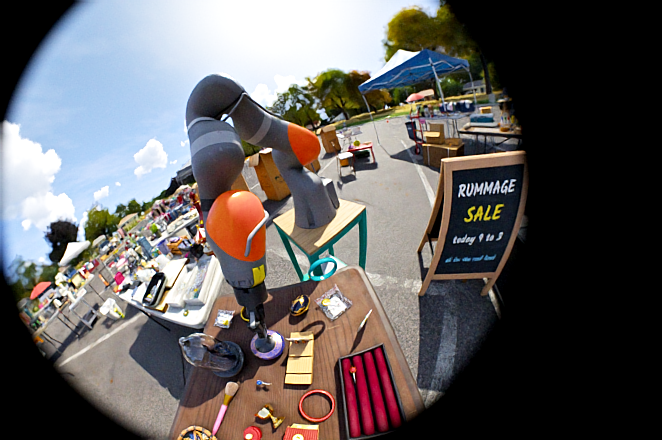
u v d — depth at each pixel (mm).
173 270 731
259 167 3215
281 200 3242
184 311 436
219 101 323
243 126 420
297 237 631
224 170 302
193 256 864
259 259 265
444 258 277
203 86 281
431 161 1252
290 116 30657
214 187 329
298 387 105
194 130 306
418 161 1660
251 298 244
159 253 1129
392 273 695
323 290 363
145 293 507
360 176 2498
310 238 583
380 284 695
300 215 669
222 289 1424
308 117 29194
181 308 463
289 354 192
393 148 2903
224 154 282
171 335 820
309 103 27670
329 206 627
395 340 100
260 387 122
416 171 1492
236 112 370
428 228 497
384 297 581
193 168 295
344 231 550
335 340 193
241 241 250
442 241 298
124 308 1228
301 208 653
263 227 290
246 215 263
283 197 3281
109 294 1694
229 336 303
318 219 618
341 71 17531
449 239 262
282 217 868
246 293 247
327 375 112
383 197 1570
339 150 5477
